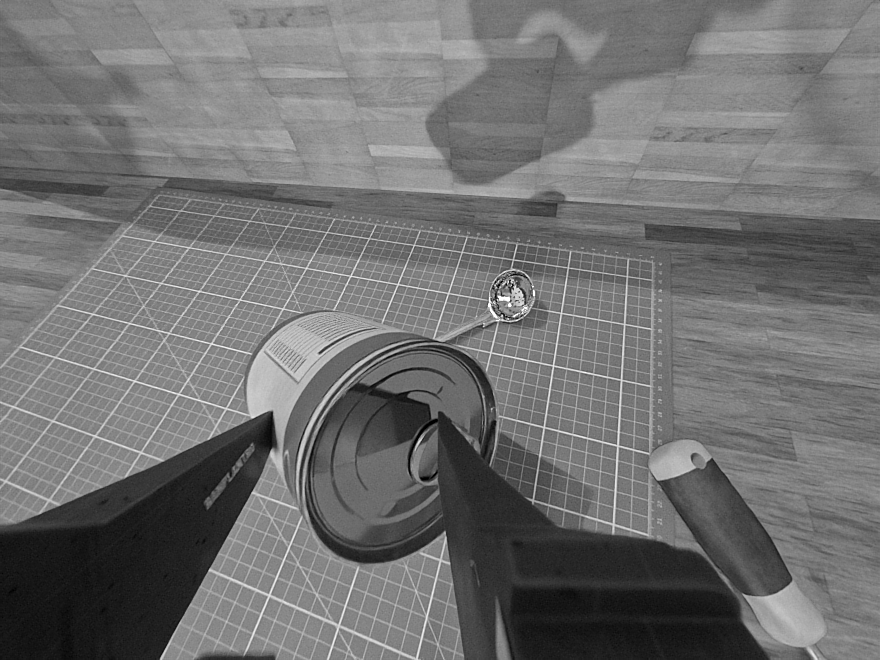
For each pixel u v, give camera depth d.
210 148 0.409
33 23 0.326
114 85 0.364
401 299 0.325
